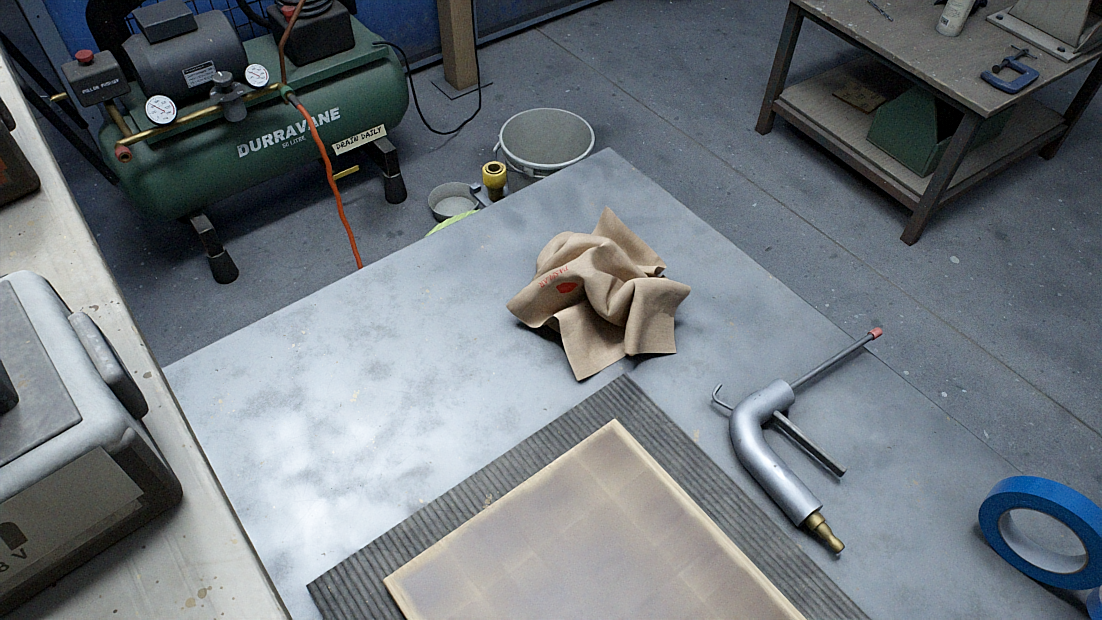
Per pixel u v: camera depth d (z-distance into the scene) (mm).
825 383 717
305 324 745
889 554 606
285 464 643
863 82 2418
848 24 1976
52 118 1460
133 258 2013
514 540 575
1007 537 595
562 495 601
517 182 2027
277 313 753
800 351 742
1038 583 593
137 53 1565
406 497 627
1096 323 1970
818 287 2023
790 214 2213
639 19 2939
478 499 617
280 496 623
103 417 177
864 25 1976
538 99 2556
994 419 1760
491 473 633
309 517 612
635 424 669
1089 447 1715
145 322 1870
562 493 602
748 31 2908
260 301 1928
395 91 1970
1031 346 1911
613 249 714
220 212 2142
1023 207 2273
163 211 1752
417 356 723
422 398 692
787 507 612
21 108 330
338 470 641
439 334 742
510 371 715
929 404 705
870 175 2156
